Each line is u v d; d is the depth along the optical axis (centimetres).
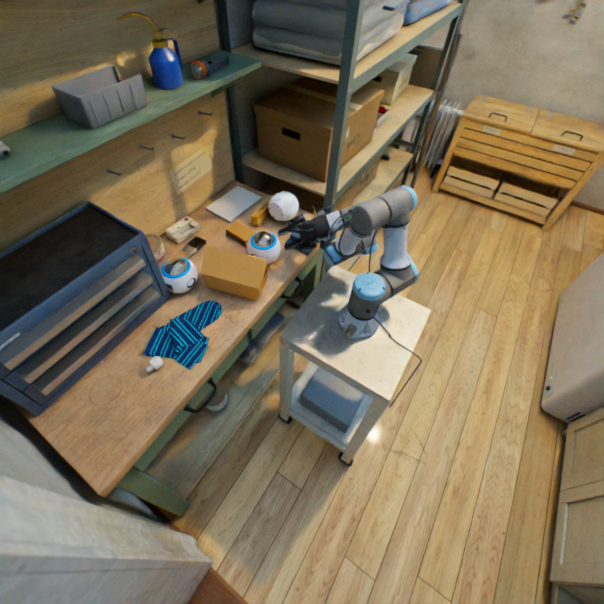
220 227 137.2
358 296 95.0
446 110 279.9
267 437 166.6
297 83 154.0
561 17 226.2
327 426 149.6
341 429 147.3
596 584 108.7
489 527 144.3
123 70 94.1
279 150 148.3
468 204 289.2
